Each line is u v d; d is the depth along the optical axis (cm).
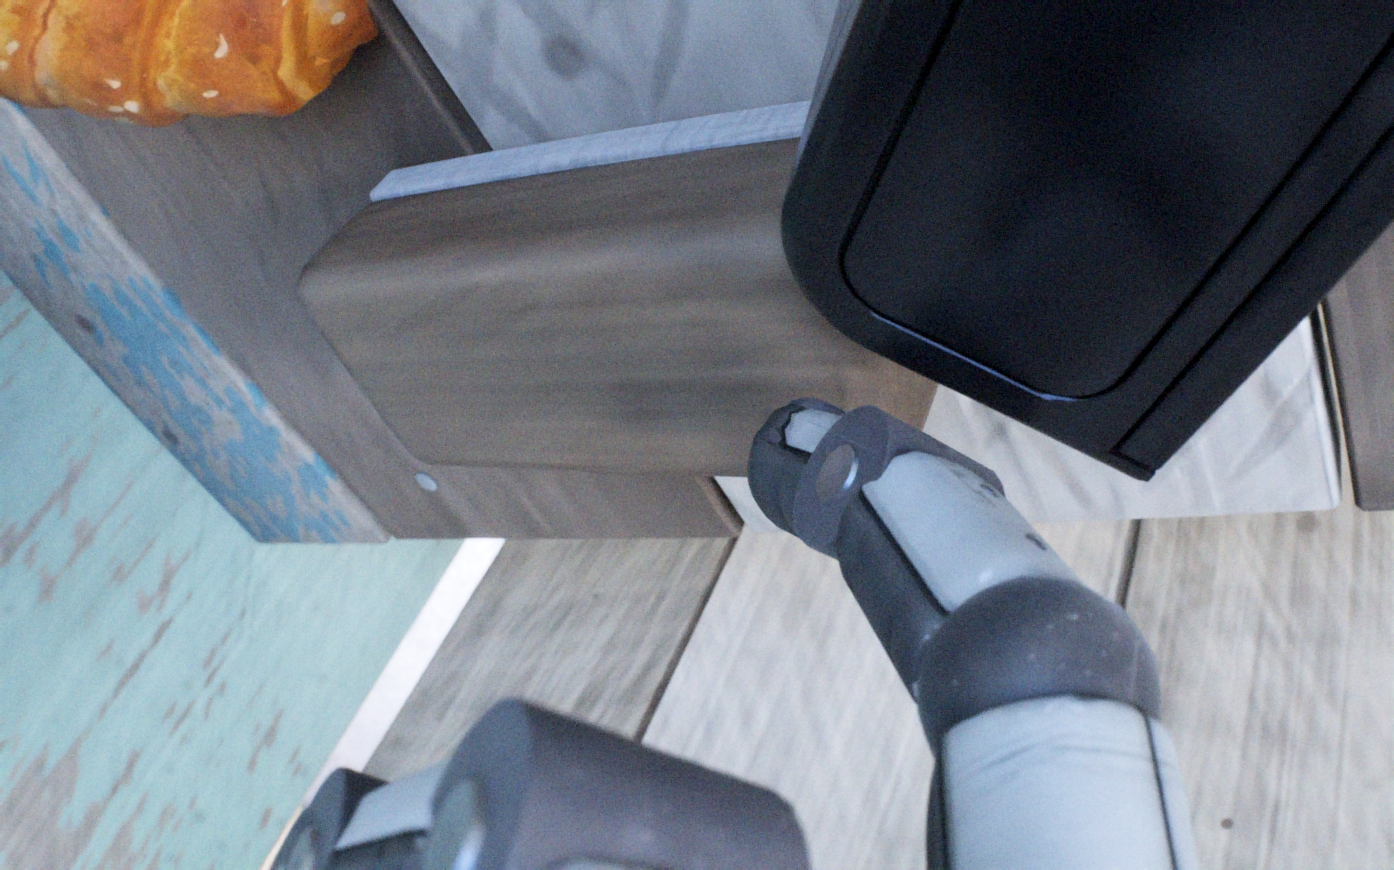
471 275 16.0
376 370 18.7
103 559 32.3
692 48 16.0
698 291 14.3
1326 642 24.6
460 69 17.9
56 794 30.3
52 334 31.5
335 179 21.1
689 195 14.7
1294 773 22.8
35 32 14.4
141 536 33.4
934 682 8.5
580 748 5.2
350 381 26.4
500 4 16.6
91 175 24.4
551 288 15.4
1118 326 10.1
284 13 15.7
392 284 16.9
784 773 29.9
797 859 5.5
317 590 38.6
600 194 15.7
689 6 15.4
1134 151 8.7
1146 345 10.1
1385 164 7.8
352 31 16.8
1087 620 8.1
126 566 32.9
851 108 9.5
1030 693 7.8
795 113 15.5
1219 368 9.9
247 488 33.5
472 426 18.8
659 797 5.3
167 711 33.6
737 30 15.4
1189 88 8.1
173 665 33.9
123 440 33.2
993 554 9.0
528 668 38.3
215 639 35.2
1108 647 8.0
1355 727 22.7
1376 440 16.0
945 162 9.5
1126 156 8.8
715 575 37.7
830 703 30.9
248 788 35.6
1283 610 25.8
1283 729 23.7
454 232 16.7
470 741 5.9
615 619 38.0
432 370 18.0
